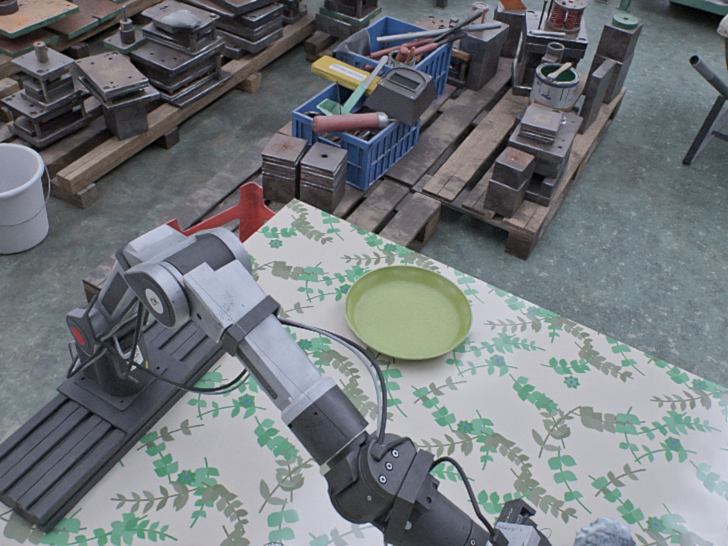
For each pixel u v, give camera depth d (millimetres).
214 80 3121
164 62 2861
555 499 984
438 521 628
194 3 3215
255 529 920
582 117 2744
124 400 984
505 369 1141
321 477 980
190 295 660
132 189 2798
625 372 1156
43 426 965
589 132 3097
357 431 634
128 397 988
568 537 946
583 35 3118
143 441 999
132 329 931
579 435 1062
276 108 3293
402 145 2797
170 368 1034
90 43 3588
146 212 2707
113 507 927
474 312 1225
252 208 2207
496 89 3300
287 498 954
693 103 3627
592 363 1164
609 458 1038
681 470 1033
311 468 989
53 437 946
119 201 2740
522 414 1081
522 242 2633
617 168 3160
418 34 3027
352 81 2767
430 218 2627
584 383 1133
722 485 1020
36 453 928
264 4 3235
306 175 2484
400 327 1180
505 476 1003
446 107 3188
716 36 4219
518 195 2581
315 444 633
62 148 2718
